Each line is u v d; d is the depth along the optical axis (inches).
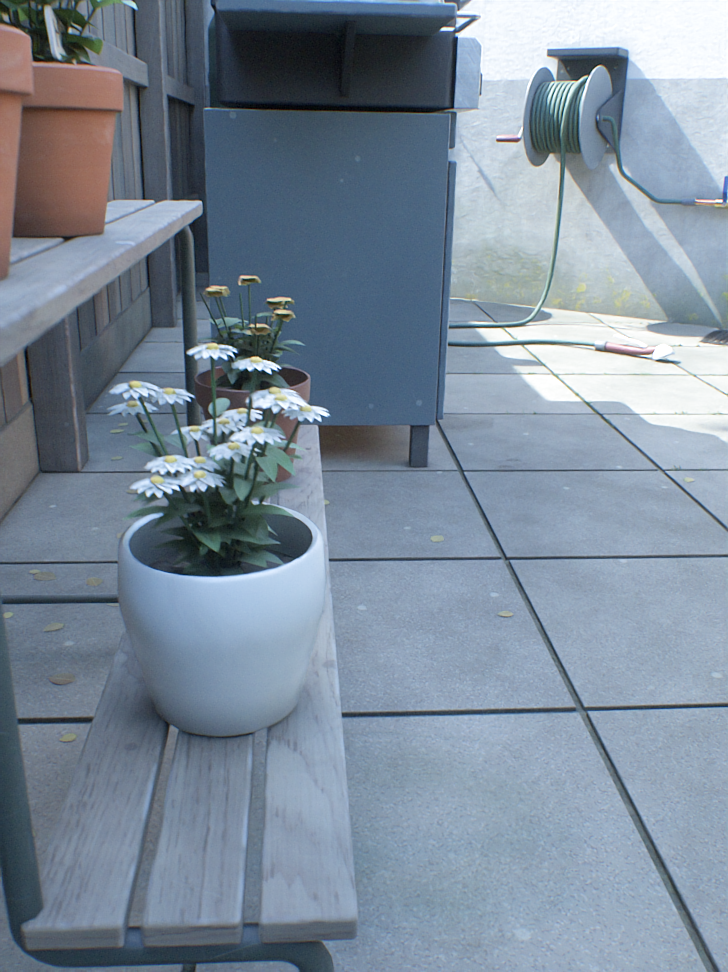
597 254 155.71
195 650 20.66
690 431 92.75
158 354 120.97
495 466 81.25
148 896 17.55
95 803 19.99
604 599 57.60
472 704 46.44
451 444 86.99
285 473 39.28
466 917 33.47
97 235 26.57
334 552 63.39
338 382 76.93
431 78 69.09
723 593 58.70
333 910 17.32
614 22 143.58
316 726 22.85
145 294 132.74
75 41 25.41
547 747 43.18
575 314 157.36
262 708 22.08
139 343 127.96
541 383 110.44
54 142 24.54
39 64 23.49
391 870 35.60
